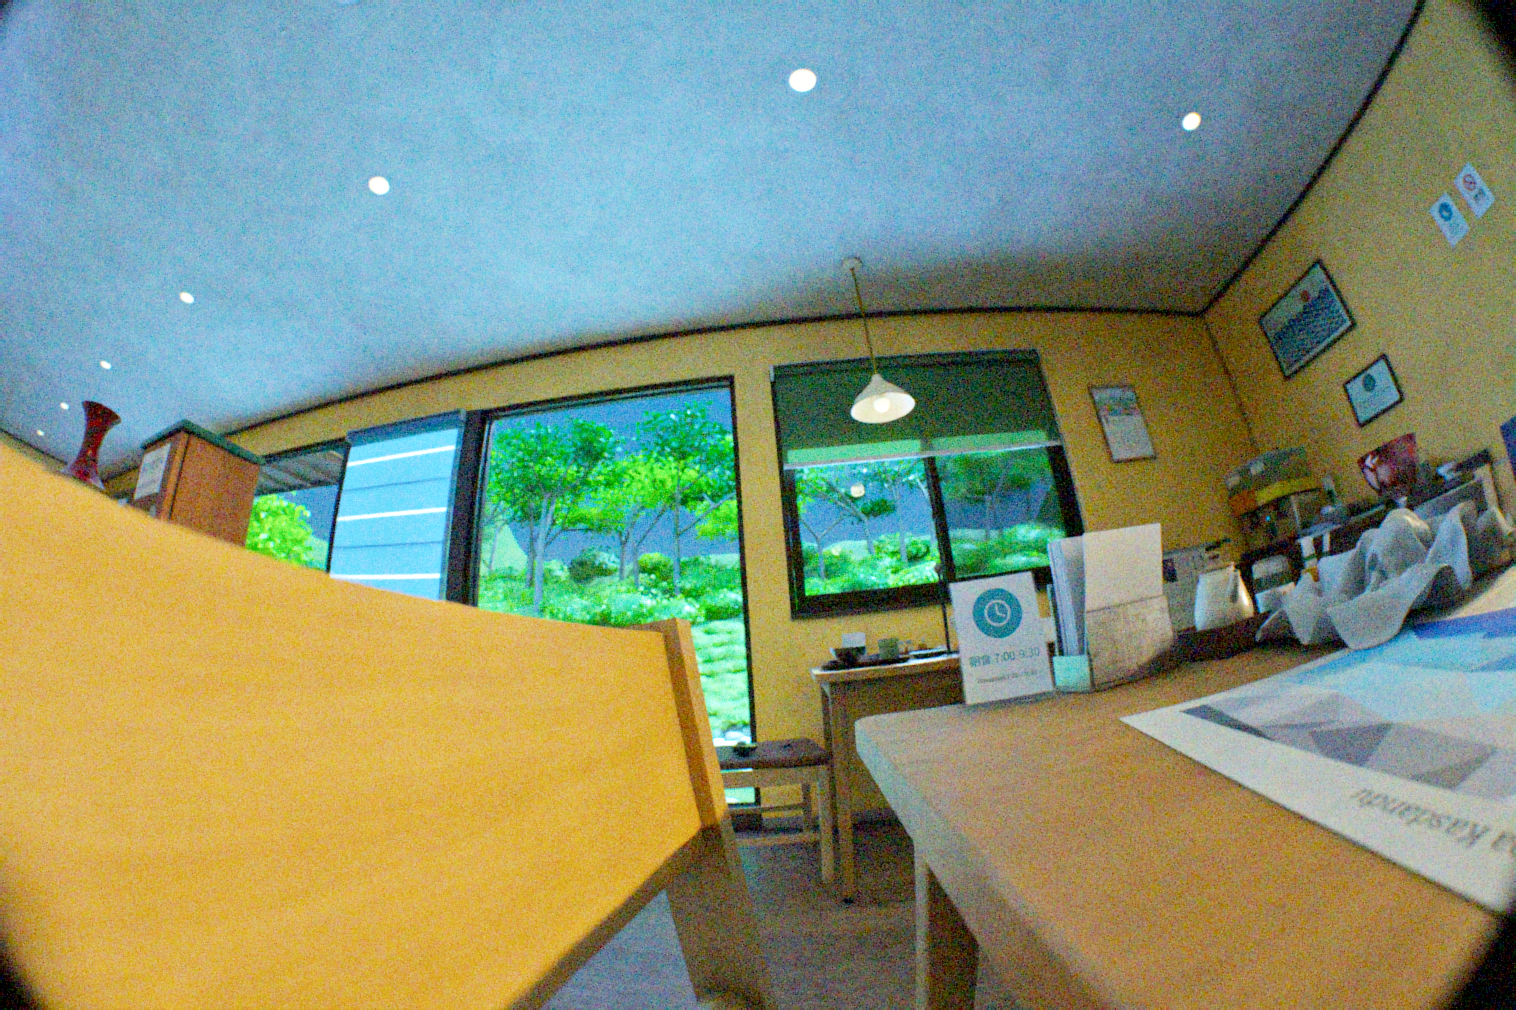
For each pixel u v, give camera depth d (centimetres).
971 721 30.3
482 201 172.0
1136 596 33.0
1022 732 23.8
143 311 157.7
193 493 36.6
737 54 127.0
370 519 261.0
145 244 121.8
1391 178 71.0
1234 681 19.6
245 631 5.4
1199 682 22.7
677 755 21.3
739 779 141.4
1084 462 224.9
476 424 270.9
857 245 215.2
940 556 227.2
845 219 199.9
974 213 193.0
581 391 269.3
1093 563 33.3
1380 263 95.9
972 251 216.3
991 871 9.2
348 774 6.6
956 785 16.9
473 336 255.7
